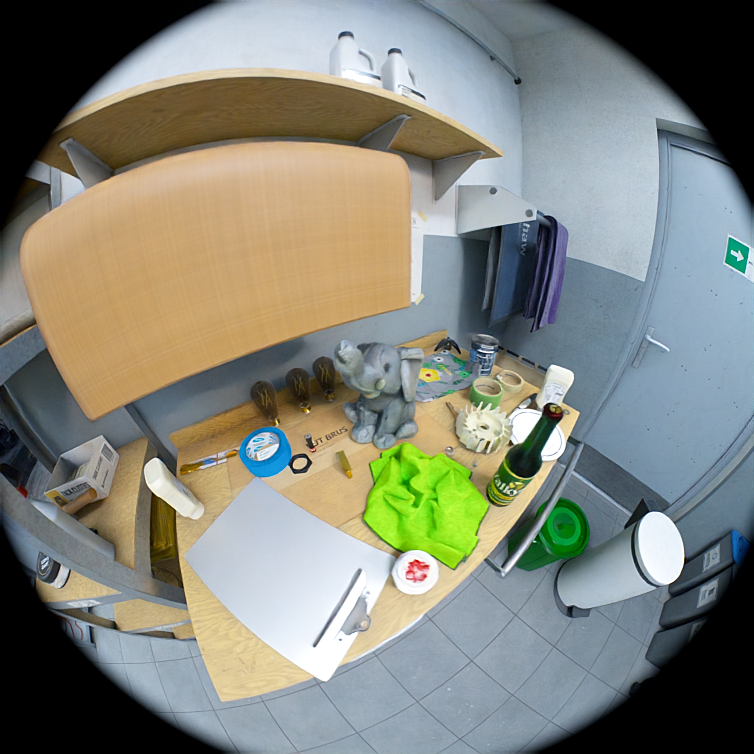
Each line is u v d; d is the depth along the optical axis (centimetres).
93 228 6.4
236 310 18.8
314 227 19.4
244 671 10.2
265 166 13.6
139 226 9.5
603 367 81.2
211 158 10.7
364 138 35.9
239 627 16.2
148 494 27.7
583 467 109.6
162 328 14.7
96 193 5.3
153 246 11.2
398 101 21.3
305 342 58.9
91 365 10.4
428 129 31.1
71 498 14.4
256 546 27.8
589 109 27.9
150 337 14.2
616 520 77.7
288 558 27.1
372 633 18.4
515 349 126.0
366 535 31.8
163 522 34.9
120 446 34.1
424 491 33.9
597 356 82.8
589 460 105.1
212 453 44.6
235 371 50.1
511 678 29.7
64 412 20.3
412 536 29.3
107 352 11.5
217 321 18.0
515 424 48.6
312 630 18.0
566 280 84.6
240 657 12.0
